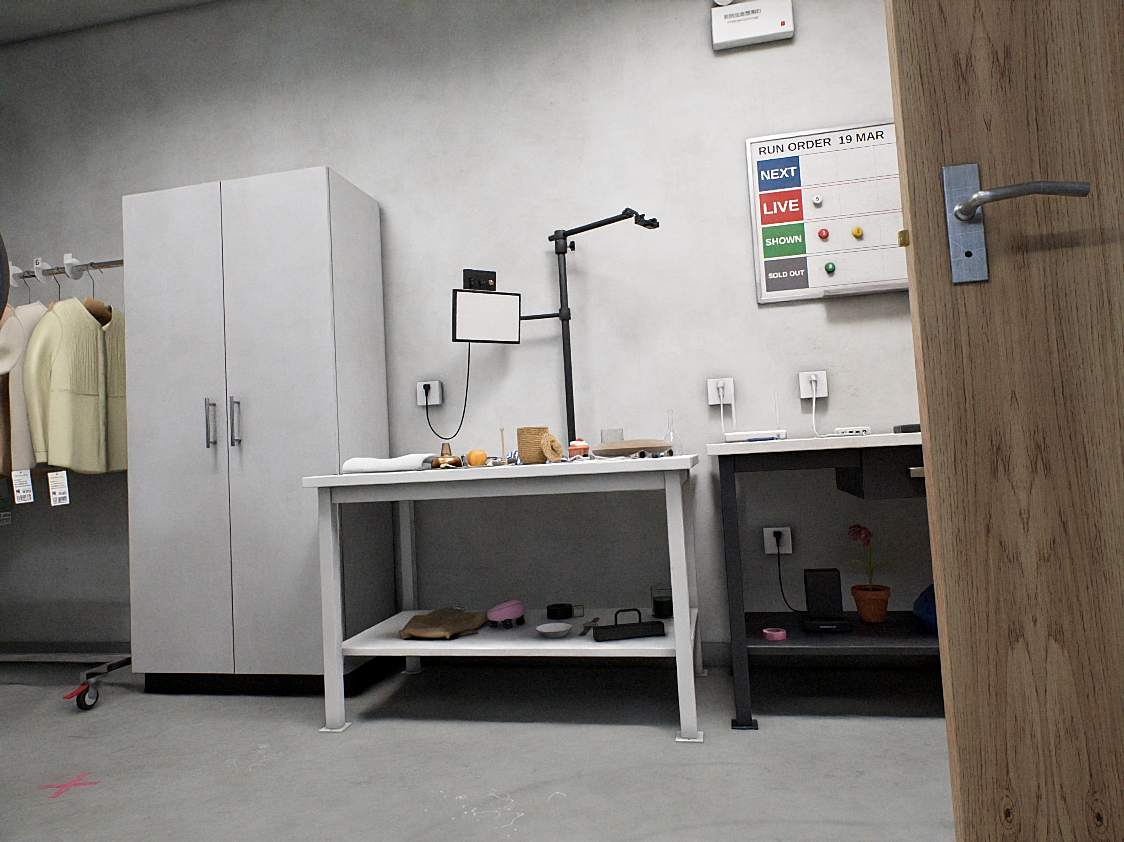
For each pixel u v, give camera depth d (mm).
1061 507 911
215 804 1707
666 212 2680
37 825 1651
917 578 2442
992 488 928
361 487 2170
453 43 2892
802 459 2003
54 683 2813
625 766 1790
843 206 2537
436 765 1857
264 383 2527
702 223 2650
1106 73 923
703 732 1976
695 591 2487
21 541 3219
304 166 3007
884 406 2490
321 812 1638
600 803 1608
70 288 3227
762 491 2562
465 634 2279
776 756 1799
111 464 2791
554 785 1708
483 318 2617
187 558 2559
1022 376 927
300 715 2291
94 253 3209
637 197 2705
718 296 2625
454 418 2817
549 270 2764
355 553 2535
